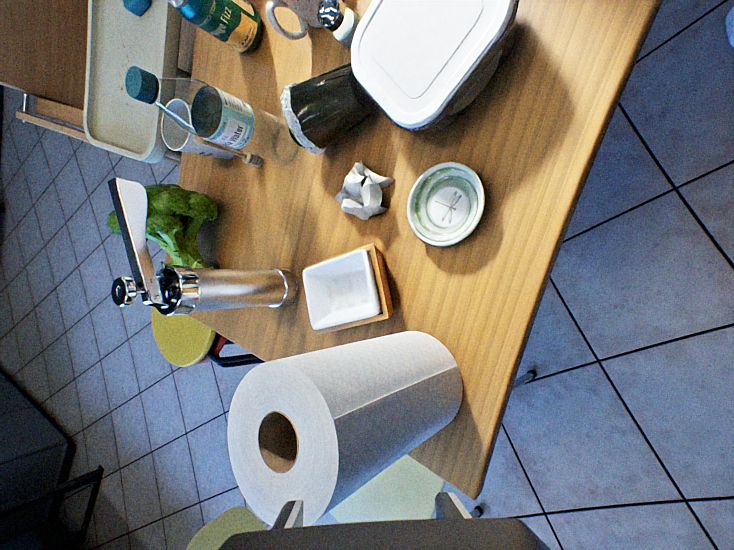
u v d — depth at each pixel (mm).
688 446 990
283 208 663
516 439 1187
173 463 2124
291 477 327
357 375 354
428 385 425
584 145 422
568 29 434
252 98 700
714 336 963
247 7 653
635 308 1033
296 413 325
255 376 352
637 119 1038
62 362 2782
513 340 458
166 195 659
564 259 1115
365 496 925
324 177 614
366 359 383
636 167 1036
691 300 981
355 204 554
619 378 1052
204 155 775
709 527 980
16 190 3130
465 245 488
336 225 601
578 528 1111
